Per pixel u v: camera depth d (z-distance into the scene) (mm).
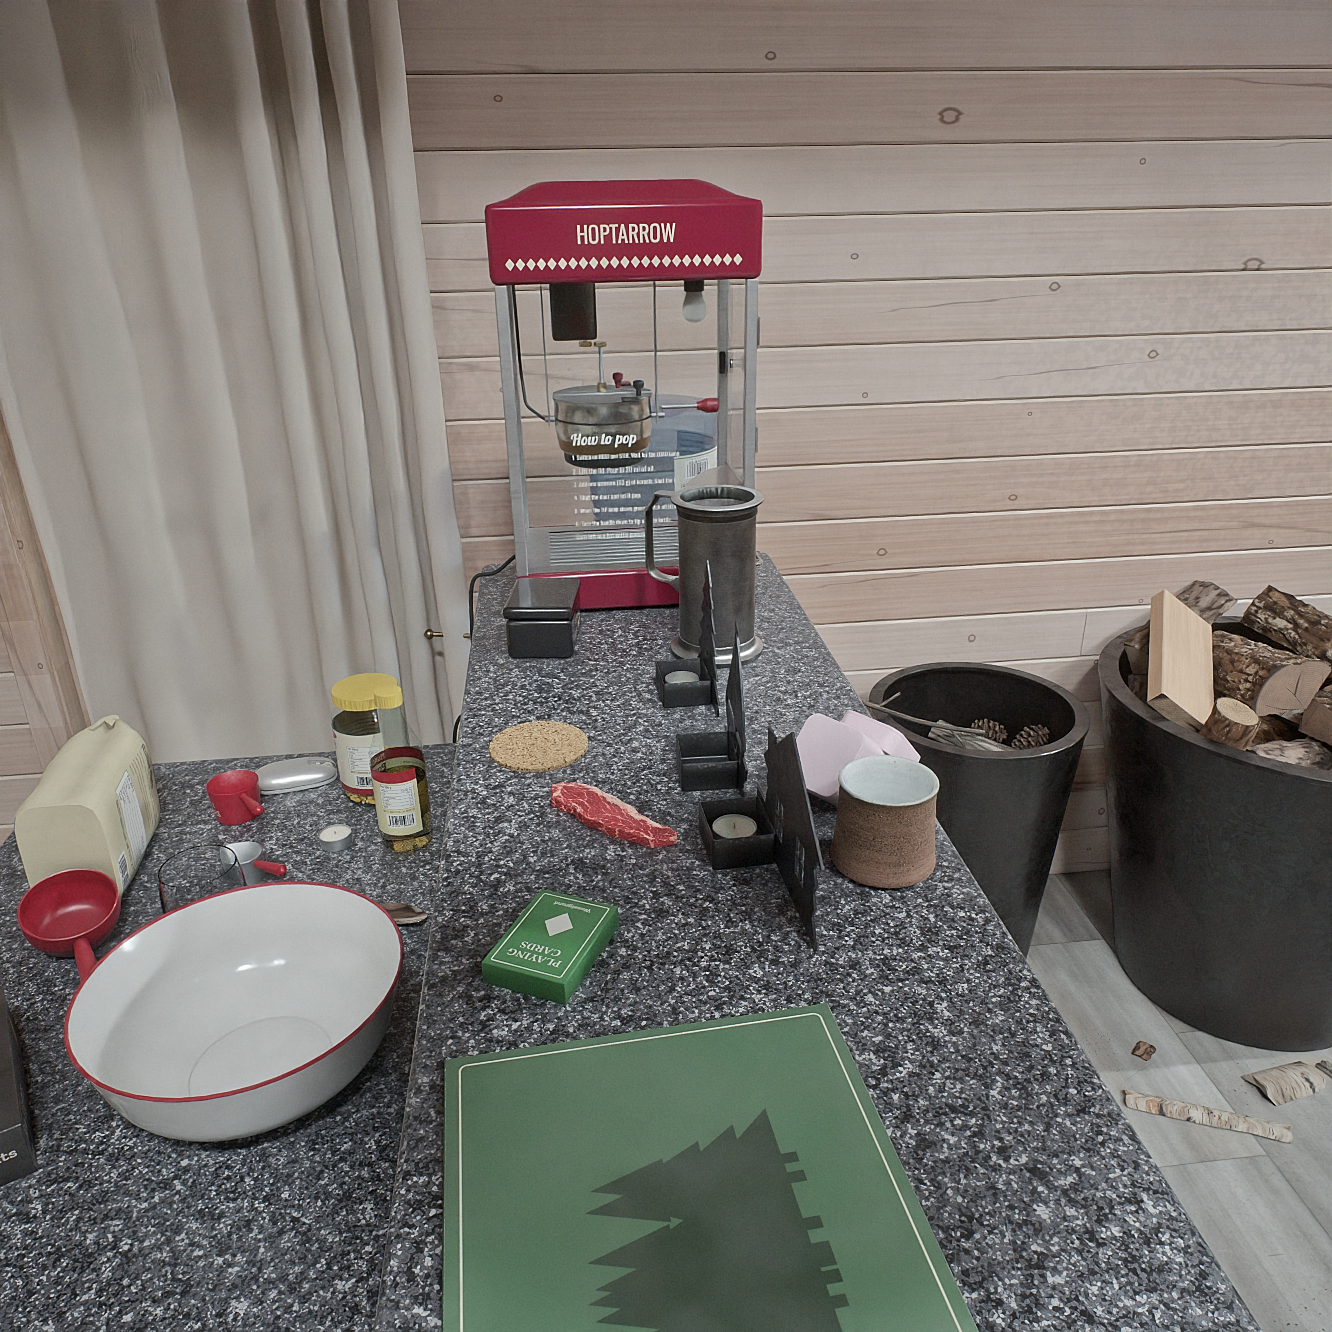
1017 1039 701
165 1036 957
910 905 833
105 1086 796
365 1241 793
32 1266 779
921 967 767
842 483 2224
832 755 941
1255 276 2148
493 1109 649
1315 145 2058
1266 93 2009
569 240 1218
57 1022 1008
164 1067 932
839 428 2176
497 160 1904
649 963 776
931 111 1954
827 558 2289
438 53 1827
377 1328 531
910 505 2262
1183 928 2114
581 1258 557
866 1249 560
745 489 1244
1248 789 1862
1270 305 2176
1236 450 2297
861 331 2101
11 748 2249
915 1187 599
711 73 1891
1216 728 1904
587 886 862
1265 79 1999
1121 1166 610
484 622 1392
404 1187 605
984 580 2353
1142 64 1963
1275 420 2279
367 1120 896
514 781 1017
